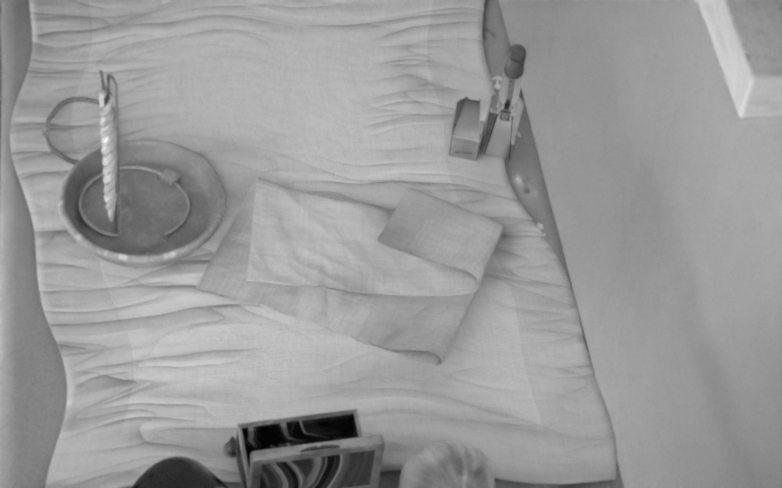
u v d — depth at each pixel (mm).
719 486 1232
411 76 1313
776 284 1113
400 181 1242
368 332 1149
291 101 1285
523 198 1245
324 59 1316
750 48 681
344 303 1165
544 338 1160
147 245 1176
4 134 1245
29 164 1220
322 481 1010
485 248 1184
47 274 1159
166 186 1211
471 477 1037
